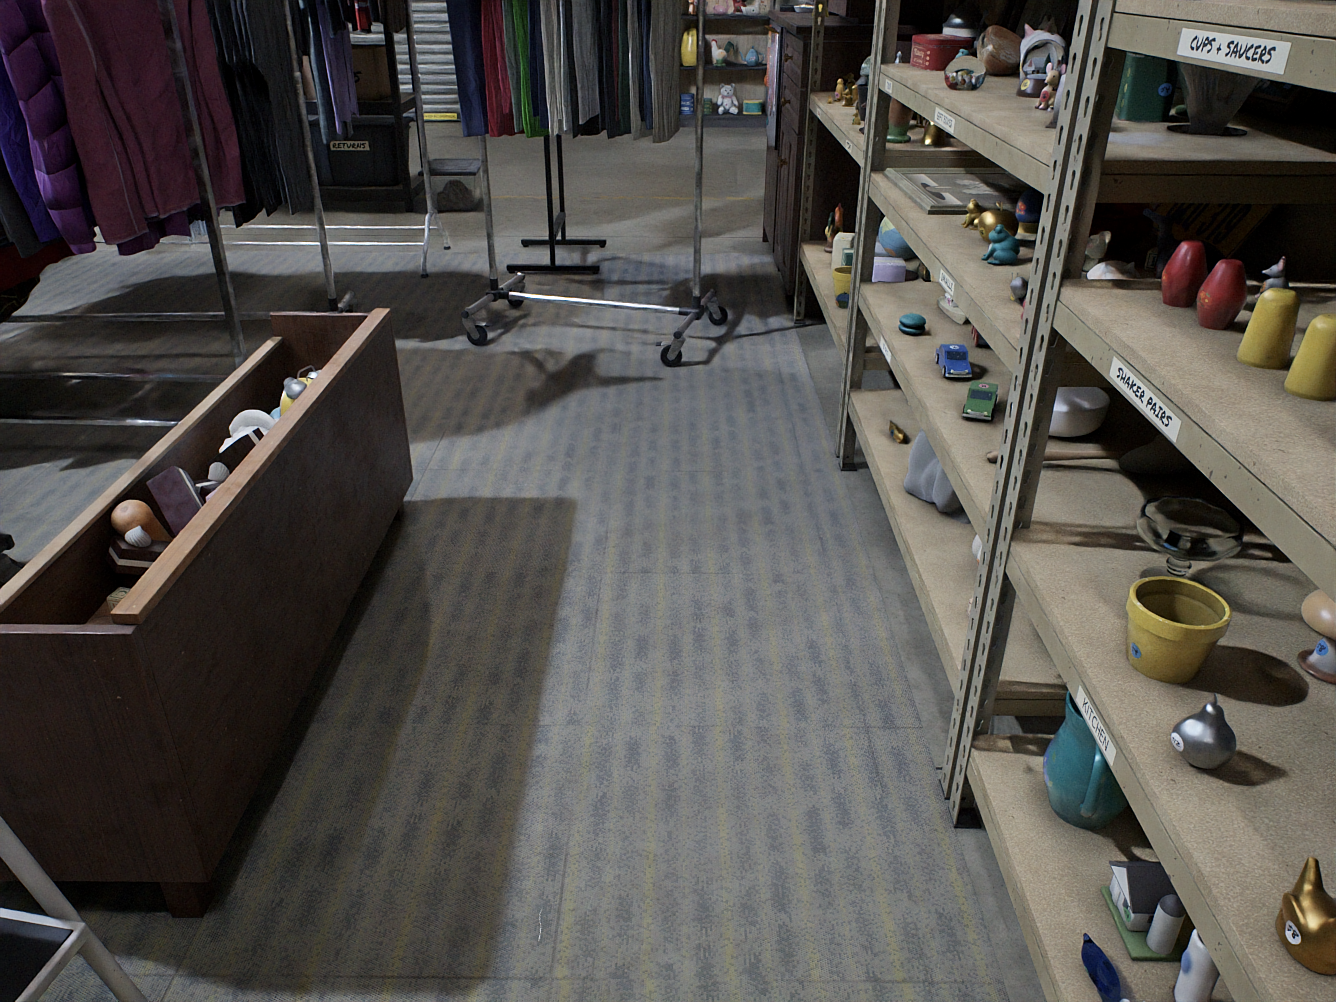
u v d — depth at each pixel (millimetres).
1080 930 1209
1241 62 784
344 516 1907
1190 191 1159
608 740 1731
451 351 3441
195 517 1369
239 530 1448
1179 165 1146
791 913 1418
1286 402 852
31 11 2143
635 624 2033
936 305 2276
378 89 5093
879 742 1729
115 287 4093
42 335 3571
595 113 3218
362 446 2014
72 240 2310
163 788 1276
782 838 1539
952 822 1565
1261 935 783
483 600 2107
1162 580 1086
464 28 3026
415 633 2003
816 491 2545
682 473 2631
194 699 1316
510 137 7572
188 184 2522
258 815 1577
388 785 1635
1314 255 1473
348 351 1949
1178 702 1029
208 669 1355
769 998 1302
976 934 1389
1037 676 1543
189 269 4333
